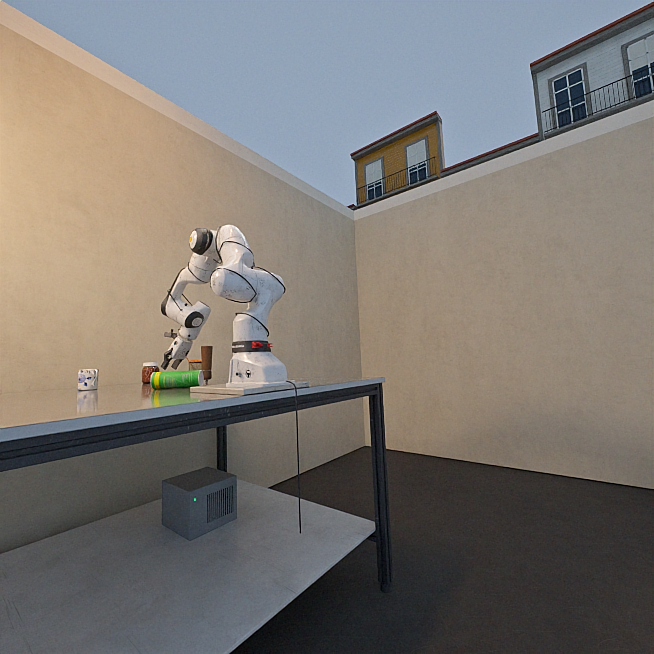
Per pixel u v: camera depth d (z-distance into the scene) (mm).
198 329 1591
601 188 2511
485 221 3013
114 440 646
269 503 1706
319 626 1215
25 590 1101
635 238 2377
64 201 1690
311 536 1370
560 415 2595
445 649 1100
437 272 3265
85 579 1146
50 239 1631
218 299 2355
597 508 2036
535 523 1887
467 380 3039
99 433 627
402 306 3479
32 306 1554
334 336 3405
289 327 2897
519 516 1974
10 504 1437
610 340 2433
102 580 1137
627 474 2339
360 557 1628
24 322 1527
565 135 2670
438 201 3296
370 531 1392
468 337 3053
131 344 1877
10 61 1572
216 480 1510
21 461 540
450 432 3109
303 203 3205
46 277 1605
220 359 2323
